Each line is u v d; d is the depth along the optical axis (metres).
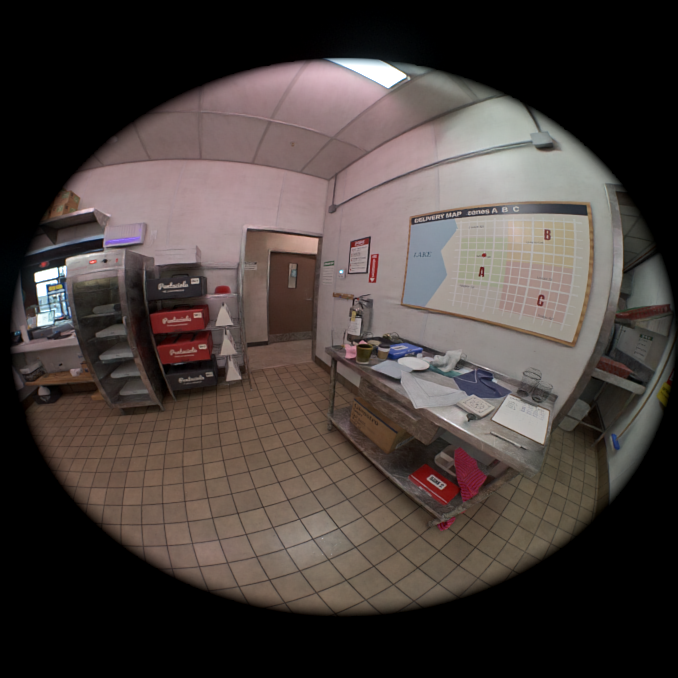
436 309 1.129
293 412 1.671
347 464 1.114
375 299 1.611
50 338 0.602
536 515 0.414
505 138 0.364
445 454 0.920
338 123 0.783
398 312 1.418
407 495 0.836
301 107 0.559
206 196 1.313
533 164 0.359
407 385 0.766
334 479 0.976
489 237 0.742
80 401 0.893
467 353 0.996
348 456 1.192
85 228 0.650
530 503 0.527
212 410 1.501
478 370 0.903
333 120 0.742
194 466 0.855
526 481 0.722
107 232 0.811
